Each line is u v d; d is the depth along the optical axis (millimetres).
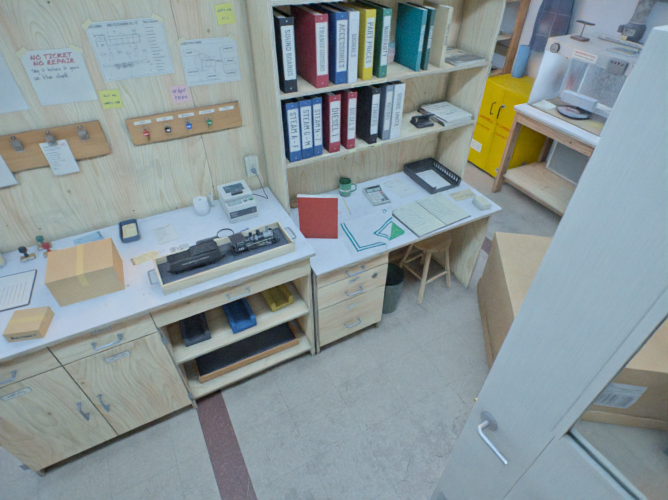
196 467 2013
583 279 793
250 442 2113
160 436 2123
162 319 1717
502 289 2375
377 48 1878
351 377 2420
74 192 1832
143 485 1945
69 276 1545
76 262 1604
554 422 999
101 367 1709
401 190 2609
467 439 1393
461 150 2614
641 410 2137
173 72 1739
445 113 2414
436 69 2076
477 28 2210
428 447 2120
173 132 1870
